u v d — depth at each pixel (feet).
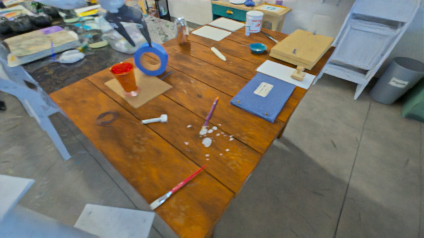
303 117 5.460
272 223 3.484
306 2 6.316
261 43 3.273
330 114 5.541
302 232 3.375
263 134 1.809
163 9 10.709
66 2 1.226
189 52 3.047
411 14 4.549
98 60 3.081
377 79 6.297
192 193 1.405
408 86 5.251
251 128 1.865
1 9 5.306
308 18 6.555
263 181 4.074
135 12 1.728
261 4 7.035
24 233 1.691
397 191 3.890
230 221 3.514
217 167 1.560
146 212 3.600
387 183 4.016
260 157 1.629
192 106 2.105
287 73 2.571
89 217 3.543
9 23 3.846
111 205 3.736
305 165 4.342
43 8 4.400
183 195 1.395
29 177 4.179
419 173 4.171
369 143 4.775
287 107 2.081
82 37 3.773
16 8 5.170
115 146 1.719
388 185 3.984
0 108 5.647
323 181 4.060
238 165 1.571
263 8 6.456
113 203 3.763
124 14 1.693
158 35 3.806
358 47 5.477
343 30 5.535
